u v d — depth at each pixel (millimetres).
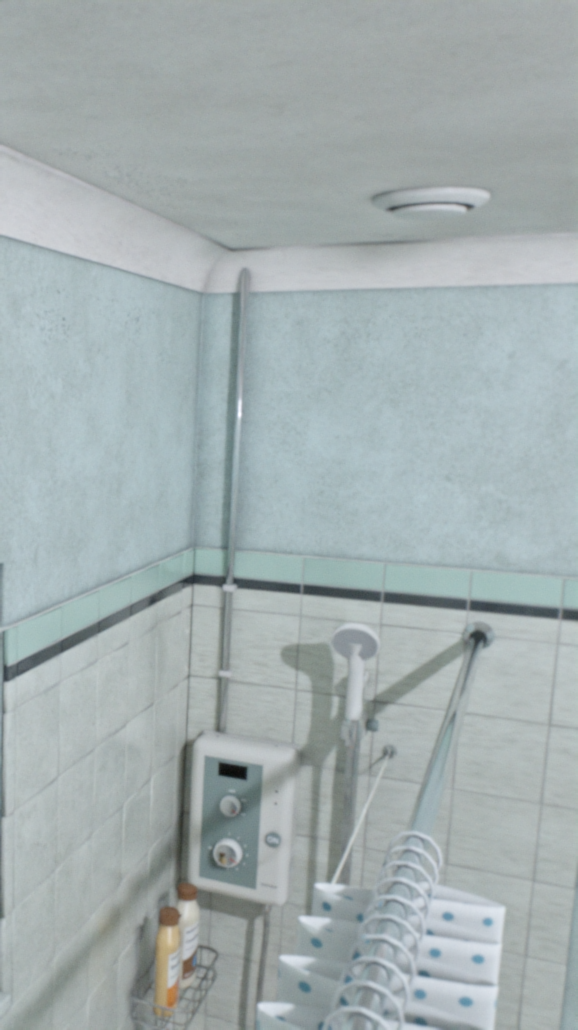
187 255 1929
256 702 2203
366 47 830
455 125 1069
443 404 1968
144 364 1873
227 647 2194
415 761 2074
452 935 980
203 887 2221
